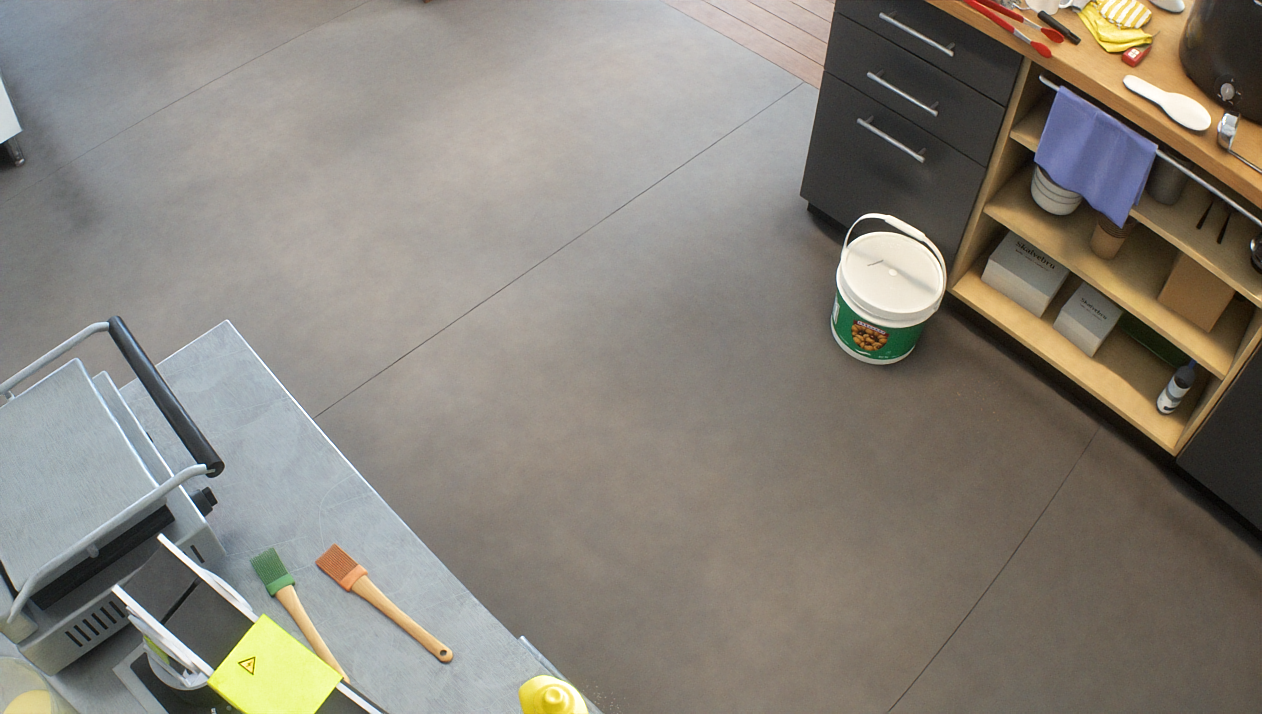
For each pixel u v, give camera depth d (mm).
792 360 2466
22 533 965
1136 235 2179
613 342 2519
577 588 2054
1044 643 1881
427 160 3008
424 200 2888
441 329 2556
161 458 1129
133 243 2790
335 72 3338
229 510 1193
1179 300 1988
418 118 3150
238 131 3134
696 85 3247
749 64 3329
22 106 3302
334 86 3283
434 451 2302
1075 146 1882
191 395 1318
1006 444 2258
